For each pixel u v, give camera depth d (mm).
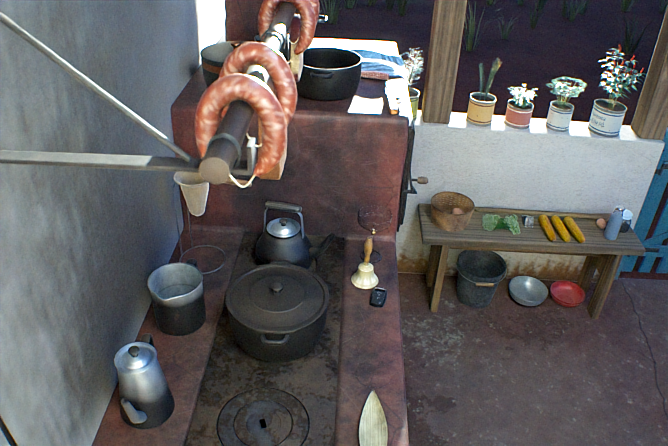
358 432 1313
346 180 1833
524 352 2611
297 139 1762
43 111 983
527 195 2768
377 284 1756
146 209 1578
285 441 1286
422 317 2792
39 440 1012
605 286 2682
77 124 1122
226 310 1639
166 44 1647
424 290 2959
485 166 2694
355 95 1840
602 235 2626
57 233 1066
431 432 2241
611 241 2588
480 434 2235
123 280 1429
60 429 1098
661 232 2893
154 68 1561
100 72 1211
